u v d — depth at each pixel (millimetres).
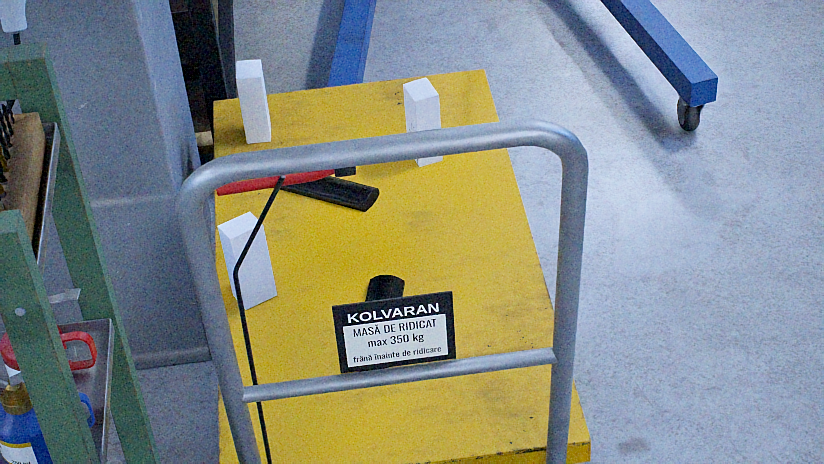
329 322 2058
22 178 1401
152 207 2305
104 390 1646
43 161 1485
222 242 2046
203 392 2488
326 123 2443
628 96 3104
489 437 1869
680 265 2668
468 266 2134
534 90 3143
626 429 2362
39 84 1491
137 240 2347
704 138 2969
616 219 2783
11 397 1514
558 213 2808
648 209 2801
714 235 2728
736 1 3381
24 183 1394
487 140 1368
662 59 2962
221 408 1939
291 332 2047
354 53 3009
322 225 2230
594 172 2903
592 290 2630
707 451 2314
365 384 1654
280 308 2088
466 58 3260
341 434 1889
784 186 2830
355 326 1610
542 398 1917
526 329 2022
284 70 3268
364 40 3062
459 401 1922
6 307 1305
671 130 2998
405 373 1655
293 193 2298
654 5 3389
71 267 1659
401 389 1946
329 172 1404
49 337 1336
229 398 1634
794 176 2853
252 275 2061
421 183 2298
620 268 2672
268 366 1996
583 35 3305
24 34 2062
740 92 3090
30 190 1404
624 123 3027
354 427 1897
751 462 2290
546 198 2847
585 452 1868
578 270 1541
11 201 1373
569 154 1396
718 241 2714
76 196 1593
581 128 3023
